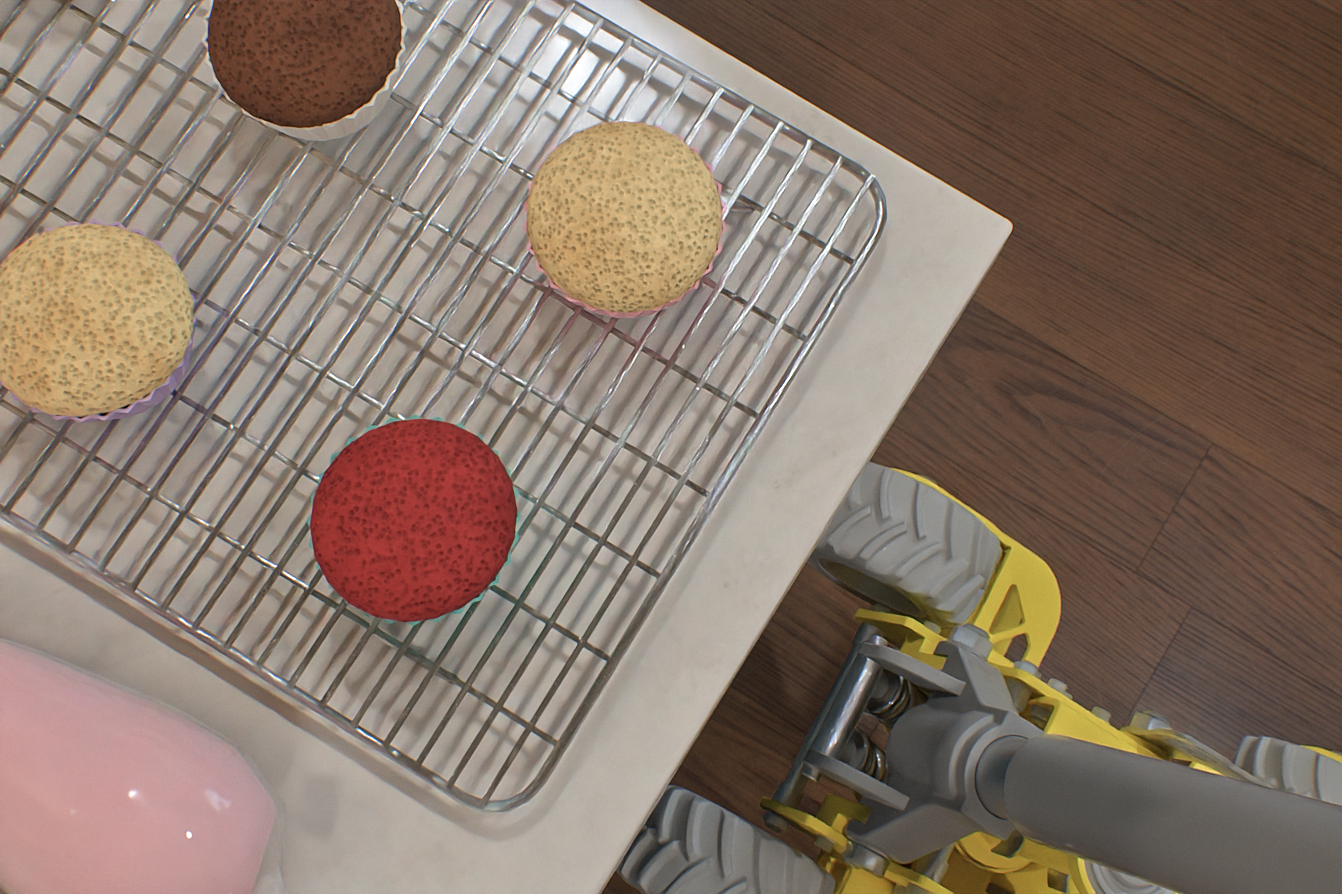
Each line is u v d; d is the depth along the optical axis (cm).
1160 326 165.2
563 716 66.9
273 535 68.3
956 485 162.0
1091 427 163.2
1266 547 161.0
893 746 117.2
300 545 68.2
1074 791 100.0
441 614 62.5
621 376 67.8
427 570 61.8
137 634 67.5
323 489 62.8
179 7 72.6
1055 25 171.1
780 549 68.3
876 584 132.9
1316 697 158.4
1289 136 169.0
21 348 63.3
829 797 122.7
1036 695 121.3
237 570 66.3
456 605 62.4
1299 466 162.6
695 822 120.5
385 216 69.0
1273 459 162.7
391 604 62.0
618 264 64.1
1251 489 162.1
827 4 171.5
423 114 70.1
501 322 70.0
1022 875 123.6
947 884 123.4
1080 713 121.3
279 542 68.2
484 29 72.5
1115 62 170.4
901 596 132.0
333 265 70.5
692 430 69.2
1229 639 159.3
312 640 67.5
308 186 71.1
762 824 155.8
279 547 68.2
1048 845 104.2
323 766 66.5
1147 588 160.2
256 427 69.1
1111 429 163.2
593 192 64.5
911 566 123.4
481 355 68.2
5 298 63.8
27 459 68.8
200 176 69.3
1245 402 163.7
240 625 65.8
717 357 68.0
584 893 65.6
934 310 70.2
